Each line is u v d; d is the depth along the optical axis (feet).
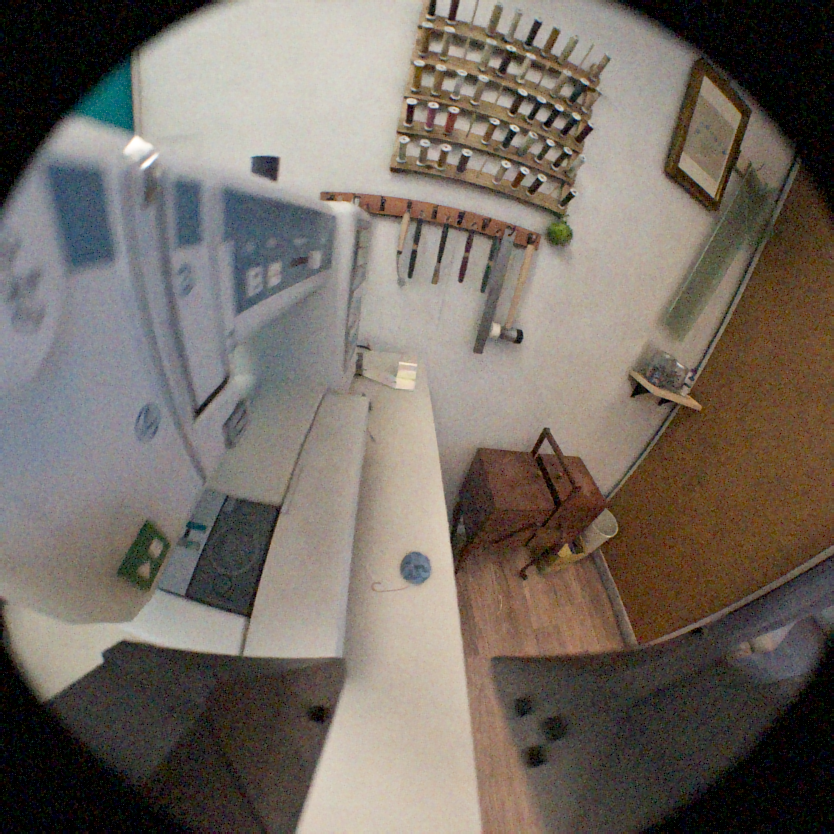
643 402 2.667
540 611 3.070
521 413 2.709
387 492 1.068
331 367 1.041
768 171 0.860
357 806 0.262
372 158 1.310
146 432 0.173
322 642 0.389
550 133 1.100
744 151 0.839
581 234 1.622
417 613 0.707
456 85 0.885
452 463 3.105
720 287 1.701
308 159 1.264
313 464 0.737
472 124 1.054
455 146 1.268
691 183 1.109
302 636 0.388
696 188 1.123
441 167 1.282
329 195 1.419
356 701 0.471
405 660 0.585
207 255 0.202
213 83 0.763
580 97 0.935
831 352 0.831
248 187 0.254
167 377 0.189
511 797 1.204
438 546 0.913
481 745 1.670
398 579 0.790
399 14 0.639
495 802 1.174
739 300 1.659
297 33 0.660
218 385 0.293
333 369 1.049
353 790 0.290
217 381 0.289
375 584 0.762
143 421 0.168
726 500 1.804
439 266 1.729
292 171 1.302
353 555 0.828
